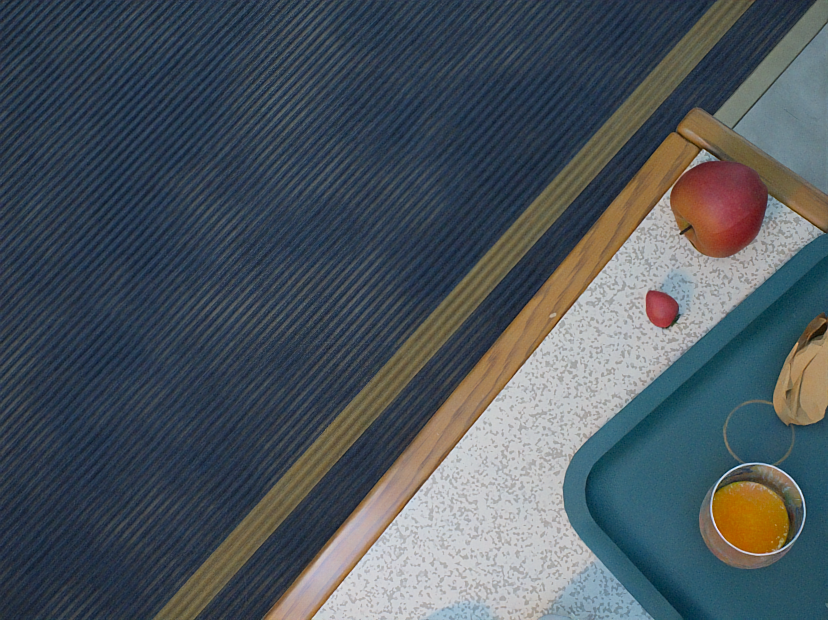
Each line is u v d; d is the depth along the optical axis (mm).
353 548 987
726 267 1016
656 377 999
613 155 1851
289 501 1765
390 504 993
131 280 1876
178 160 1920
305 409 1798
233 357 1829
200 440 1802
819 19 1872
